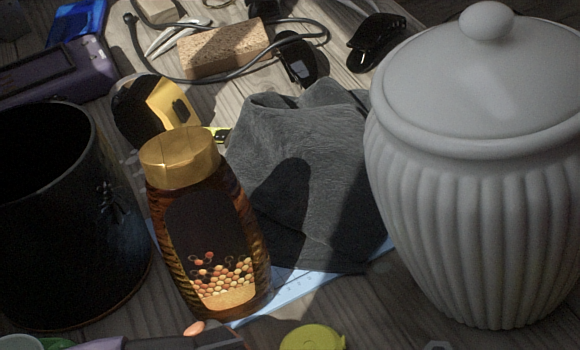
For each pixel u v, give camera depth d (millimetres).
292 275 665
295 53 873
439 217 484
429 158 472
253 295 628
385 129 499
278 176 713
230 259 594
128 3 1141
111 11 1132
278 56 916
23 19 1120
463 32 472
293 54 872
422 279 567
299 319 632
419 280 571
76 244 619
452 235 488
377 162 516
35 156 727
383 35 901
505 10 465
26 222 590
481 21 462
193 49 942
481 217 472
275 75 916
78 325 667
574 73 463
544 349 567
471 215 470
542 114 448
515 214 463
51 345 589
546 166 457
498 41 475
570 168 459
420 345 590
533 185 457
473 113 455
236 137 757
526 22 499
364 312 624
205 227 568
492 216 466
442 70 477
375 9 972
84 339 668
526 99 451
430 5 2672
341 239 655
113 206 639
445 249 502
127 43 1048
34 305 644
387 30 910
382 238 670
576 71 465
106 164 636
